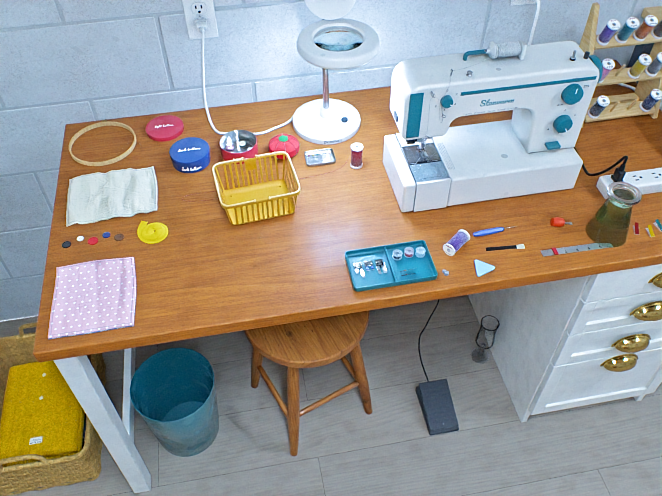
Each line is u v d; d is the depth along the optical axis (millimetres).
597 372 1695
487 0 1593
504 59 1270
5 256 1925
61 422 1745
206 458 1809
